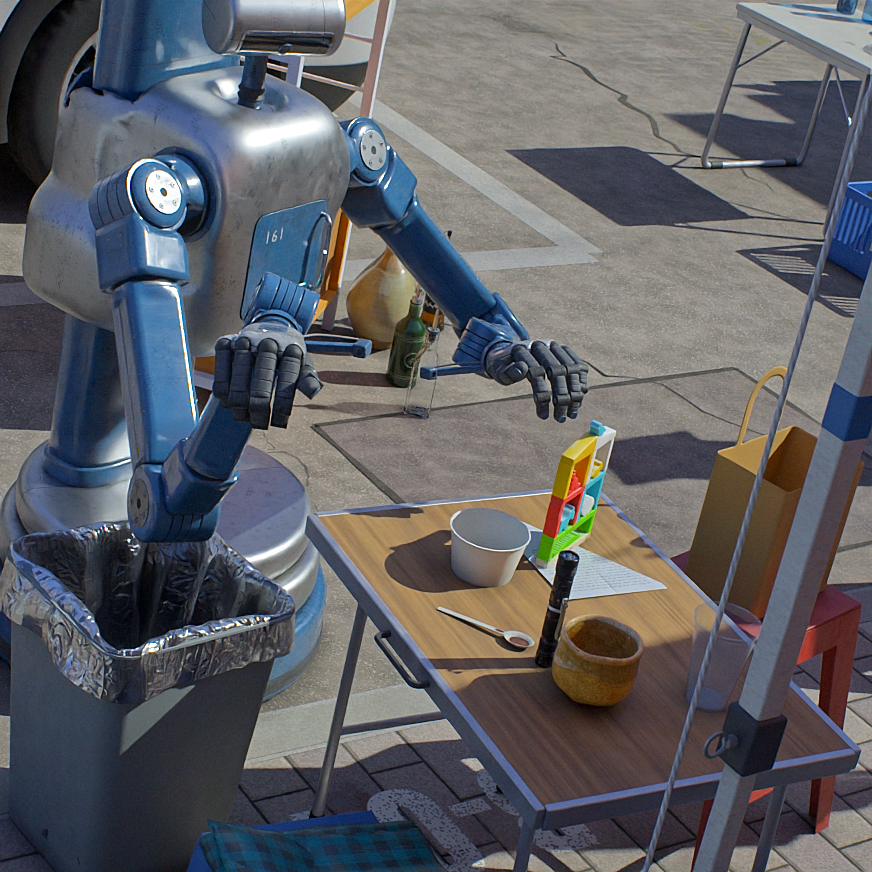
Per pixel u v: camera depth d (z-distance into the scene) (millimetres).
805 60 8330
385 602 2862
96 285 3284
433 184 6126
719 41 8340
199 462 2812
